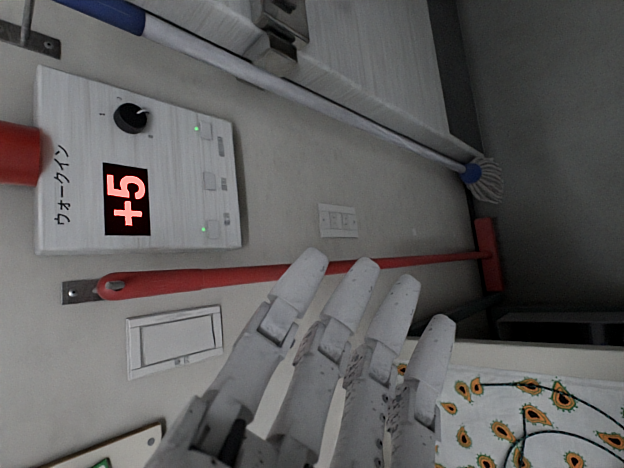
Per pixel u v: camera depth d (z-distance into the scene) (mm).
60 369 325
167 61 465
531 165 1202
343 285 119
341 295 116
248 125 553
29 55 350
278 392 506
